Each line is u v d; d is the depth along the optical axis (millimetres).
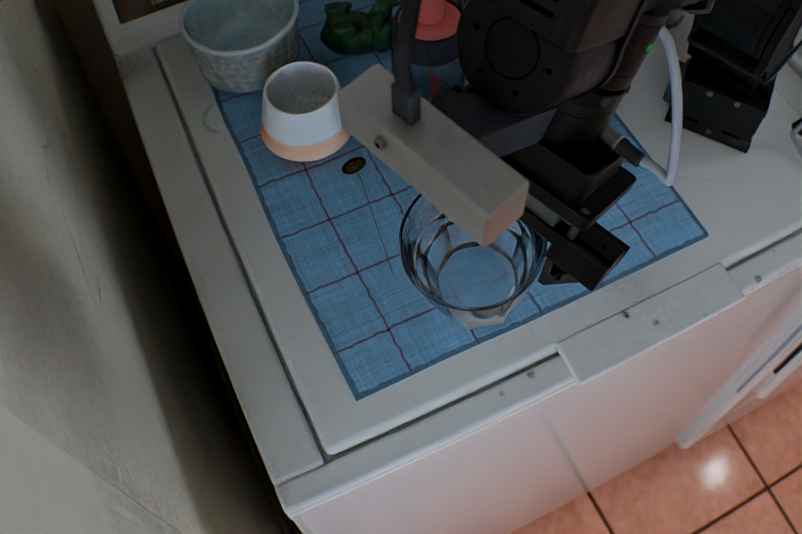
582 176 368
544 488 1088
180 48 808
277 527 1264
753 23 587
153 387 635
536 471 928
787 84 782
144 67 803
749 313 764
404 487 675
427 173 306
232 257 679
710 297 642
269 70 736
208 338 1543
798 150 718
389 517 758
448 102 329
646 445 1245
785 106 758
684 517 1421
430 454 602
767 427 1509
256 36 792
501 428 654
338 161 720
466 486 801
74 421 353
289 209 695
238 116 753
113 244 744
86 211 651
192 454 691
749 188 703
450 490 780
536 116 350
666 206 691
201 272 671
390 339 628
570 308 641
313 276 659
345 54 768
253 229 686
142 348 664
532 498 1118
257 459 1414
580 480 1208
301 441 592
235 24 795
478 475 780
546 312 636
